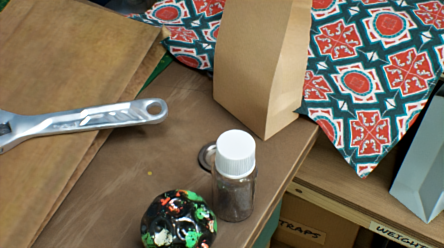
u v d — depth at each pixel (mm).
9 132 548
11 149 551
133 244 506
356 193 963
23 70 603
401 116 651
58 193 523
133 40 624
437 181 864
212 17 736
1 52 616
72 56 612
